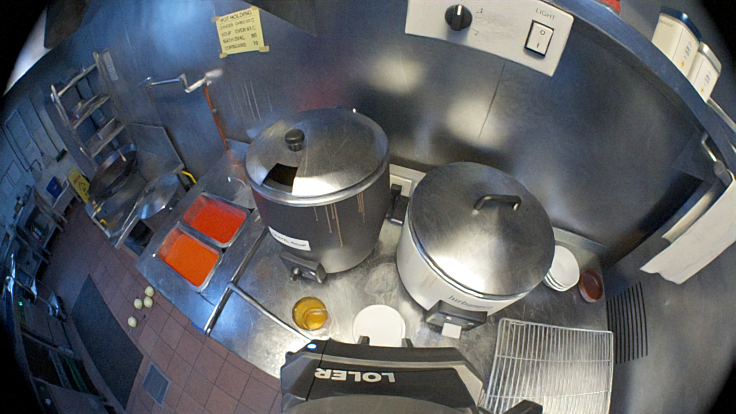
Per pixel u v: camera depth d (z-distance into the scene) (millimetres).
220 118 876
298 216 404
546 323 564
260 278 630
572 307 588
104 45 557
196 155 1200
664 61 87
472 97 528
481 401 267
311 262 543
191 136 1058
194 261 680
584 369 446
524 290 385
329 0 421
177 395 862
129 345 950
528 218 458
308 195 372
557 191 629
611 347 449
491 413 217
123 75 771
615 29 110
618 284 610
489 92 500
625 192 495
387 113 653
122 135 1473
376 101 632
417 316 592
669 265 220
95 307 1008
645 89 263
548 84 415
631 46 110
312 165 388
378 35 475
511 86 463
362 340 173
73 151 1361
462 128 609
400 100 607
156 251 630
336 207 404
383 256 700
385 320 490
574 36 294
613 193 524
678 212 348
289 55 575
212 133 978
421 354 119
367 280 652
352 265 626
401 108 626
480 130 592
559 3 128
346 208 417
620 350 453
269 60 601
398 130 688
